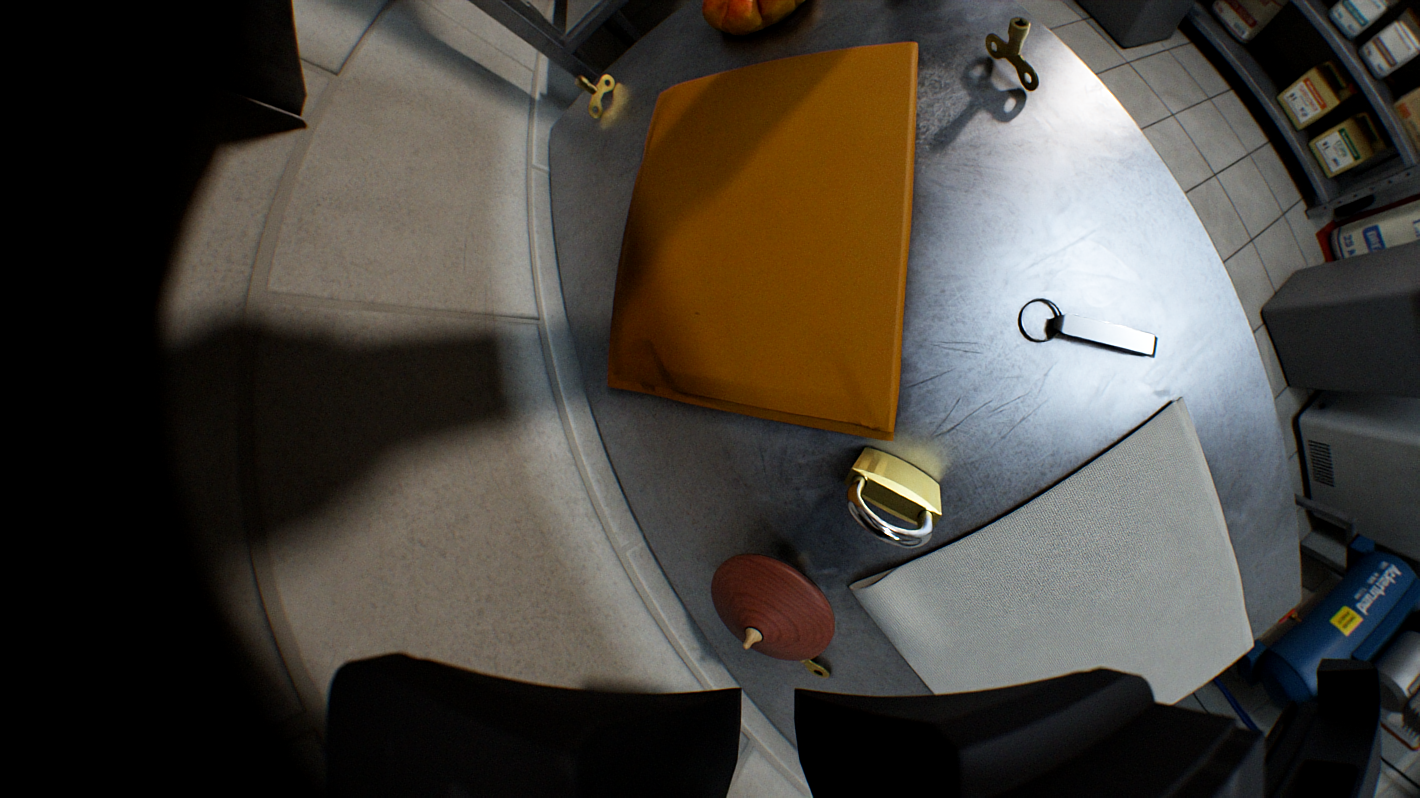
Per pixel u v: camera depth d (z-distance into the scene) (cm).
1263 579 12.3
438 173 14.9
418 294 12.5
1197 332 15.4
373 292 9.2
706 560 20.9
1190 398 15.3
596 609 15.7
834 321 18.5
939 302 18.7
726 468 20.8
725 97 21.3
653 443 22.1
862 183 18.7
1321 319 53.0
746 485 20.4
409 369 10.8
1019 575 16.5
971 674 16.4
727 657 20.3
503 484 14.5
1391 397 36.1
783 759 17.7
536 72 29.2
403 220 11.7
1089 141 17.2
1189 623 13.4
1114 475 15.7
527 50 27.5
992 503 17.4
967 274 18.4
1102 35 93.8
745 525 20.3
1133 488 15.4
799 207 19.3
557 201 26.7
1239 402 14.4
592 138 26.2
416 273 12.5
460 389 14.1
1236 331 14.7
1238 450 14.1
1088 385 16.8
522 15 18.0
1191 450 14.7
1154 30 80.5
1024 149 18.0
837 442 19.4
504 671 7.9
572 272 25.2
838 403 18.3
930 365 18.6
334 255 6.5
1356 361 42.9
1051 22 98.3
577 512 18.9
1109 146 16.9
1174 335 15.7
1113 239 16.8
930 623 17.1
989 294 18.1
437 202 14.8
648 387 22.0
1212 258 15.2
